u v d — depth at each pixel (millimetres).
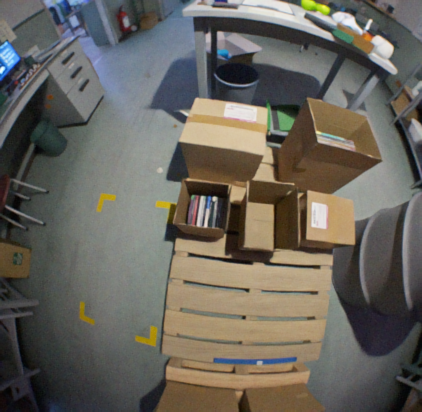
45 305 816
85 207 1045
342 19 432
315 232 695
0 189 610
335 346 804
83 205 1049
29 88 535
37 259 913
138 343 812
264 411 447
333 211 723
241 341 780
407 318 802
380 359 717
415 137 1071
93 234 994
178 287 829
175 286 830
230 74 908
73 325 802
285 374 672
